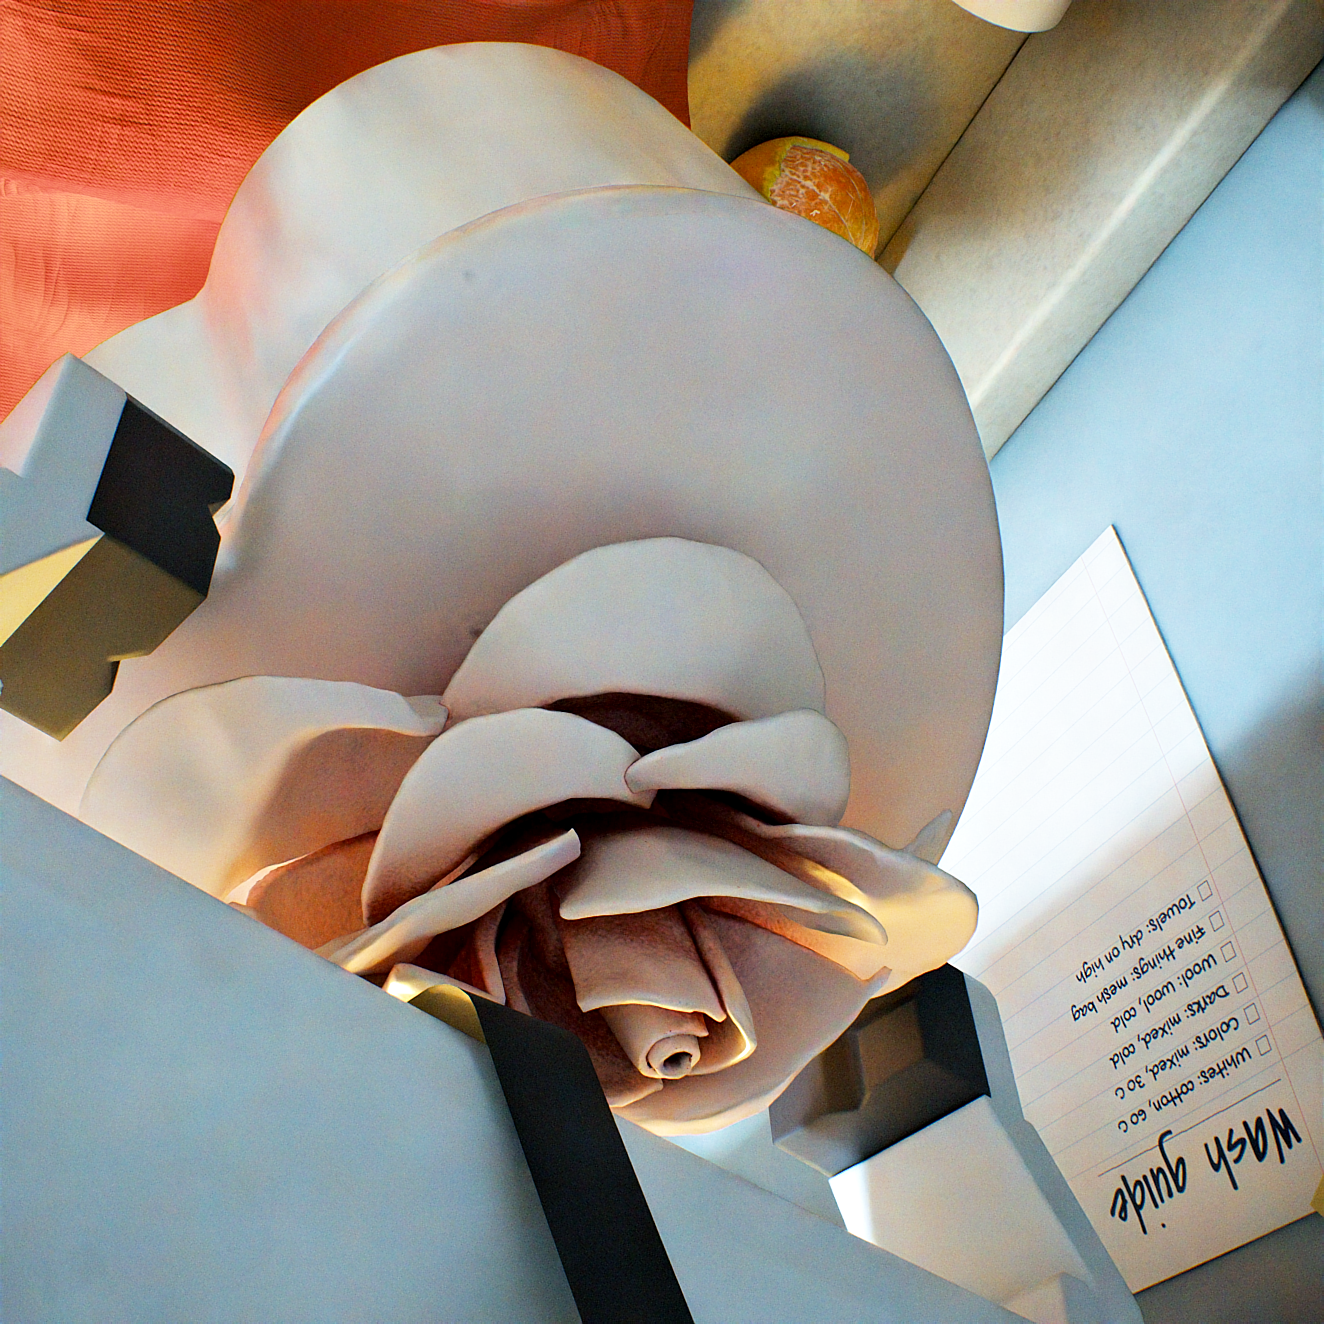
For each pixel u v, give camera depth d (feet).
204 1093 0.240
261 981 0.263
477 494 0.422
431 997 0.311
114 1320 0.207
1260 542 1.739
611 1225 0.274
